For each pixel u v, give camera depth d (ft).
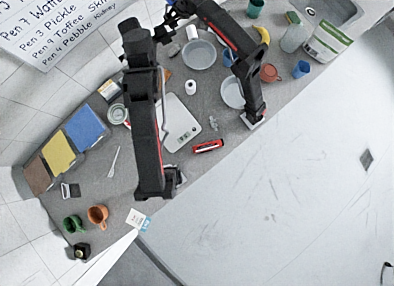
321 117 6.325
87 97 3.179
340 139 6.274
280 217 5.962
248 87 2.244
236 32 1.714
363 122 6.376
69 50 1.998
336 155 6.213
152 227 5.825
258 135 6.195
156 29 1.701
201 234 5.849
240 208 5.962
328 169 6.157
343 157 6.214
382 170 6.219
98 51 2.480
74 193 2.972
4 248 1.892
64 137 2.646
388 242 5.933
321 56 3.143
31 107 2.236
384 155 6.283
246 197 6.000
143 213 2.994
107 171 3.039
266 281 5.720
